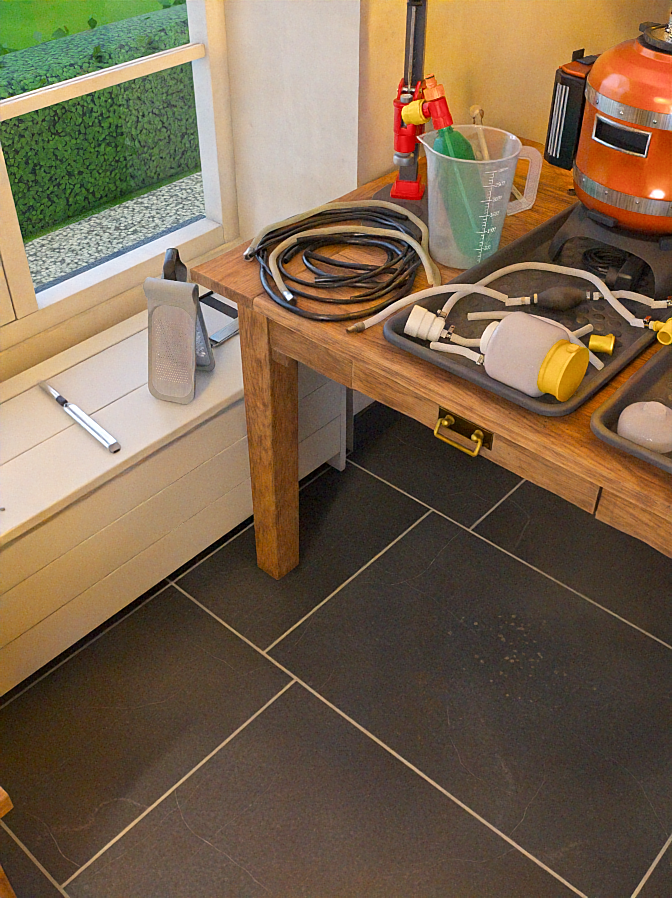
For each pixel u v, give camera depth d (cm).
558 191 195.0
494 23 211.7
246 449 205.8
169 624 202.7
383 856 162.5
